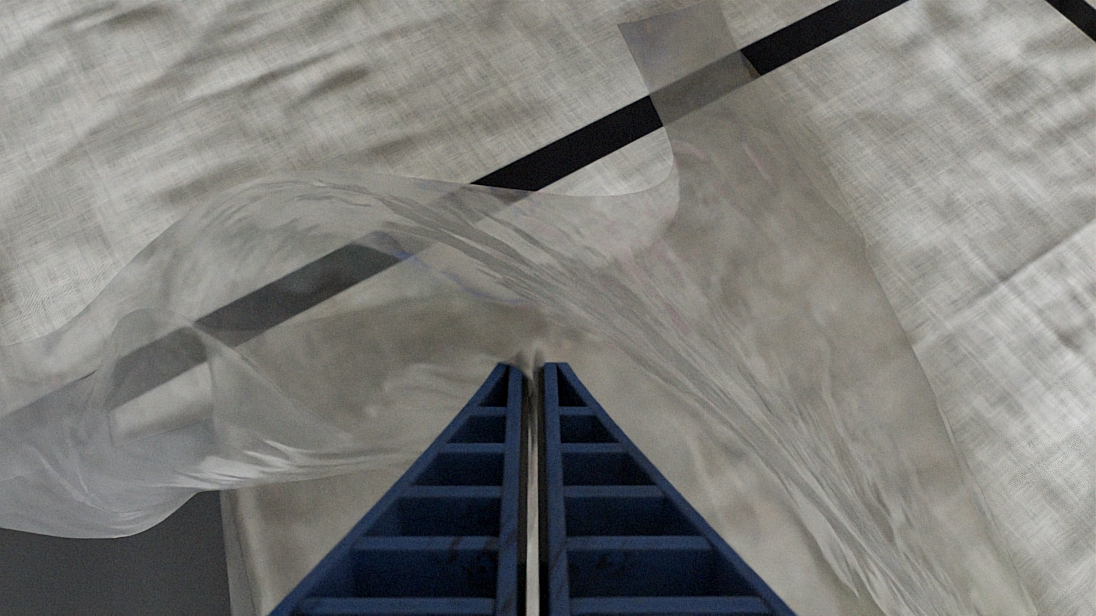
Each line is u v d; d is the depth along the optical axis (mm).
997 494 336
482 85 417
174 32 423
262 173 388
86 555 306
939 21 452
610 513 116
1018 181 407
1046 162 413
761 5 451
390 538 106
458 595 108
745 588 100
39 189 378
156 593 302
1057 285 381
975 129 420
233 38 423
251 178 386
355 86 413
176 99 404
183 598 301
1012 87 434
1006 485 338
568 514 116
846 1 455
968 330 369
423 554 105
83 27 422
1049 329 371
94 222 372
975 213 397
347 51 423
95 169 384
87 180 382
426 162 395
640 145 405
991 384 358
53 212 373
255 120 401
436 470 125
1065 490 338
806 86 427
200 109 402
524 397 141
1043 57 444
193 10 430
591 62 427
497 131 405
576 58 428
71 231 369
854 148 411
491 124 407
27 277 359
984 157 412
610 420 133
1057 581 322
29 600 298
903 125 419
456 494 115
